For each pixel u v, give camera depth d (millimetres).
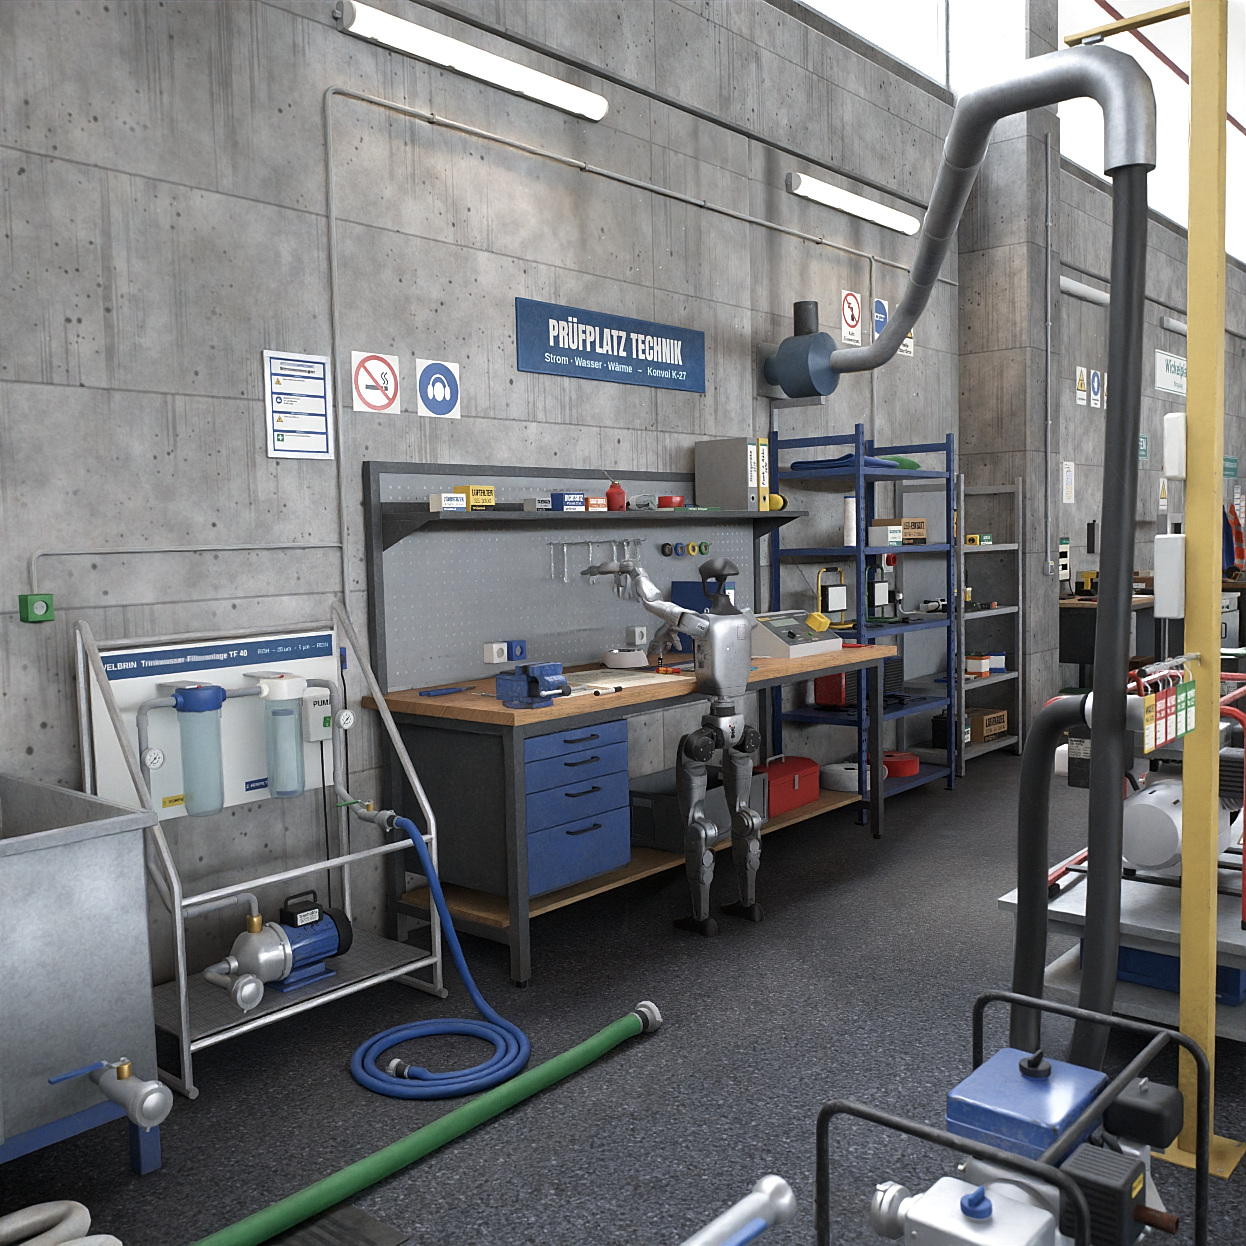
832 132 6262
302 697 3800
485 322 4522
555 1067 3102
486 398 4538
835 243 6383
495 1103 2924
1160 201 10731
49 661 3336
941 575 7397
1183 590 2600
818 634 5253
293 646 3786
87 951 2585
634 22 5056
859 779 5766
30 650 3296
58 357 3329
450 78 4356
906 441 7045
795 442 5862
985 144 3070
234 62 3704
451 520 4313
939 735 7041
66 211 3332
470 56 4315
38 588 3308
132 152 3469
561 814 3890
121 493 3477
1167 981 3094
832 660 5028
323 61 3947
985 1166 2133
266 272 3813
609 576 5038
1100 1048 2637
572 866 3938
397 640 4255
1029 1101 2109
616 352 5069
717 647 4172
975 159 3163
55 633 3347
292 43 3857
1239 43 12505
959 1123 2130
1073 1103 2097
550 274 4775
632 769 5253
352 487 4089
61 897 2539
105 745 3337
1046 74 2692
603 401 5036
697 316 5502
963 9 7357
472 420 4489
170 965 3637
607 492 4679
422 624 4287
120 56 3433
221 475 3717
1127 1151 2101
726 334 5674
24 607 3249
